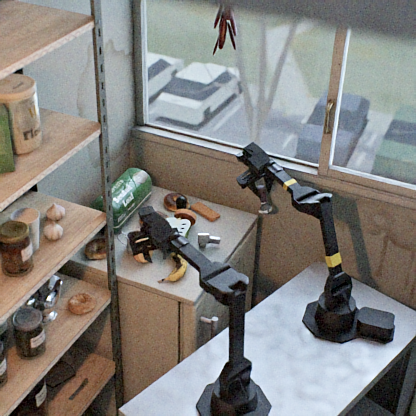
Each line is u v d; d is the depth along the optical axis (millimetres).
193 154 2775
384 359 2287
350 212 2603
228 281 1894
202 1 413
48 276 1983
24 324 2064
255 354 2288
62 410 2388
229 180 2763
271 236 2811
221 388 2033
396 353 2311
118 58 2634
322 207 2263
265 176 2580
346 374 2229
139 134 2850
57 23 1829
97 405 2806
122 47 2640
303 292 2546
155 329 2438
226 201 2820
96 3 1845
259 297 2996
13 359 2125
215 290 1868
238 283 1892
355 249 2673
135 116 2870
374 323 2346
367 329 2354
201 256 1975
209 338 2530
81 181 2620
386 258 2635
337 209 2620
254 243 2740
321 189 2607
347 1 378
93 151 2642
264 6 399
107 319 2520
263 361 2263
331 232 2298
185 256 1977
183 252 1980
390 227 2563
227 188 2786
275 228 2783
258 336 2355
